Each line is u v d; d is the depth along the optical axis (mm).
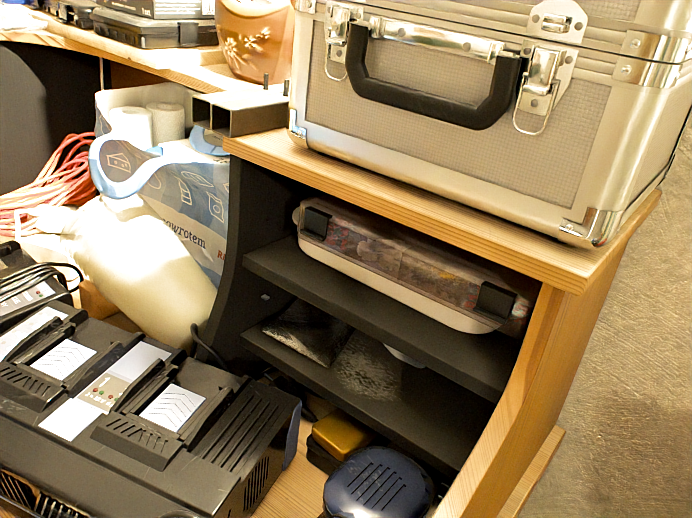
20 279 764
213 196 795
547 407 616
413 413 619
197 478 513
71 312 698
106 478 511
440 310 568
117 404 568
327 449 627
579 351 659
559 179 413
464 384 519
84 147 1081
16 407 561
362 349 707
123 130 891
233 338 701
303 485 629
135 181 723
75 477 512
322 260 650
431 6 427
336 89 504
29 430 545
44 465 520
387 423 601
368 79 464
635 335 679
